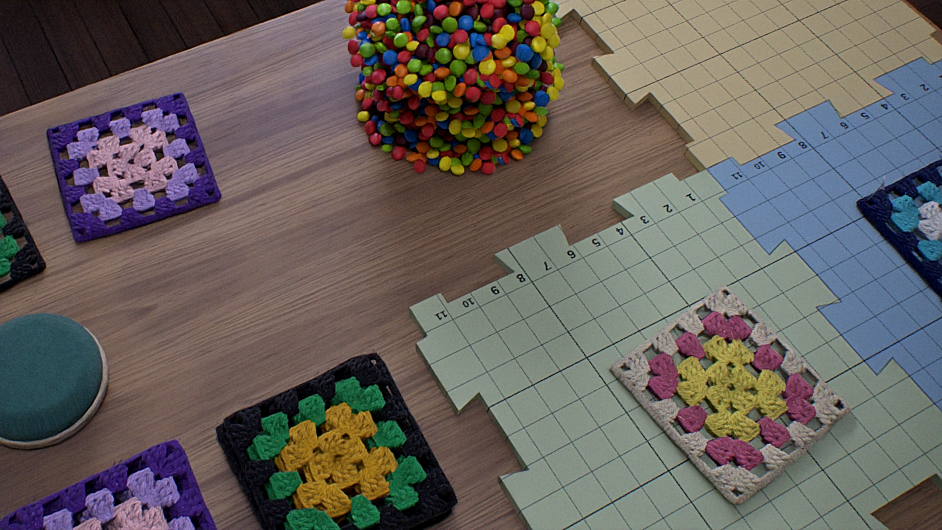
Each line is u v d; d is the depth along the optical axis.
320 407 0.694
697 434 0.702
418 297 0.782
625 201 0.825
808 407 0.714
